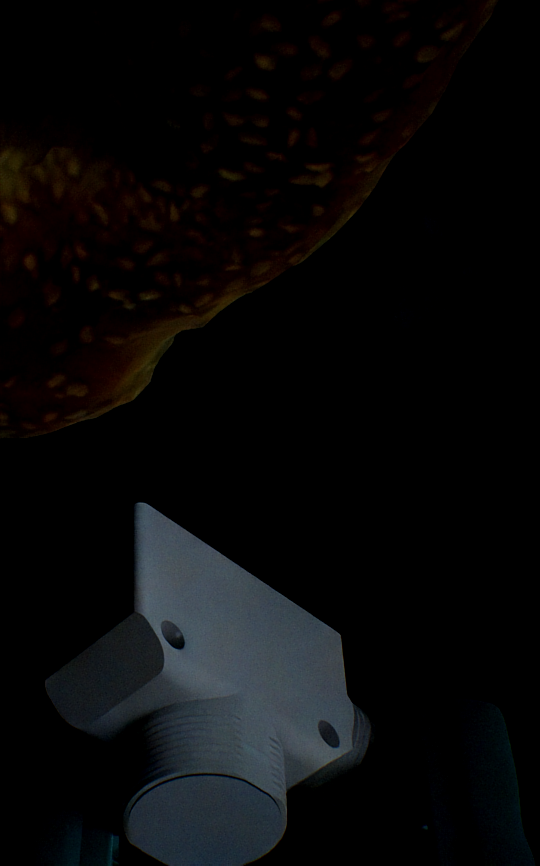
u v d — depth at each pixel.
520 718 0.241
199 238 0.164
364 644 0.232
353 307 0.198
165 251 0.164
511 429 0.209
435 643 0.232
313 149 0.155
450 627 0.230
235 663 0.210
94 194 0.163
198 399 0.206
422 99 0.156
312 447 0.211
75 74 0.165
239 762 0.199
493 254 0.193
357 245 0.192
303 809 0.254
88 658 0.207
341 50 0.148
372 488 0.215
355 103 0.152
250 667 0.212
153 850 0.206
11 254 0.167
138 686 0.204
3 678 0.236
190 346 0.201
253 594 0.221
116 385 0.181
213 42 0.148
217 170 0.158
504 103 0.181
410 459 0.212
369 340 0.201
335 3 0.144
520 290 0.196
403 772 0.228
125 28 0.151
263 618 0.220
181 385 0.205
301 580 0.225
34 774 0.213
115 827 0.210
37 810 0.207
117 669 0.205
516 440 0.210
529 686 0.237
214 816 0.202
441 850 0.203
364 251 0.193
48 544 0.221
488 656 0.234
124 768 0.207
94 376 0.177
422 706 0.226
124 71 0.154
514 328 0.199
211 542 0.220
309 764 0.213
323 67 0.149
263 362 0.203
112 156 0.162
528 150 0.185
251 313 0.198
